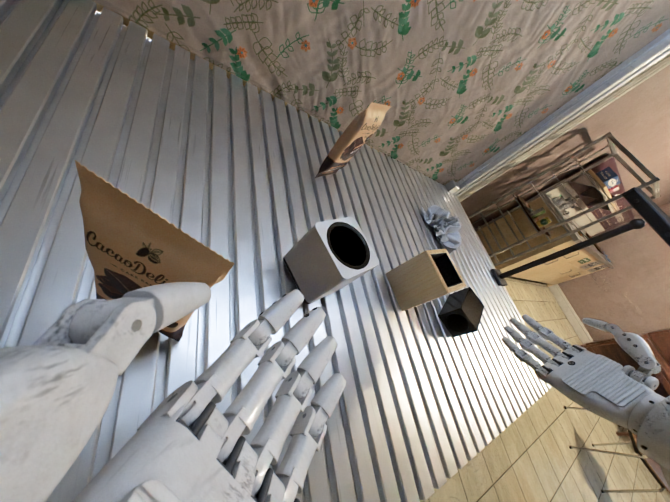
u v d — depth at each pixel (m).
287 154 0.486
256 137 0.455
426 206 0.788
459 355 0.513
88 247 0.133
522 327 0.426
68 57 0.314
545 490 1.747
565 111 0.770
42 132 0.267
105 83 0.339
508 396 0.544
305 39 0.481
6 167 0.226
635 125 2.041
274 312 0.142
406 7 0.470
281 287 0.348
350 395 0.320
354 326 0.379
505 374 0.580
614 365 0.324
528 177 2.416
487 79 0.638
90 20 0.369
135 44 0.389
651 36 0.628
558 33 0.573
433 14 0.489
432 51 0.549
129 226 0.119
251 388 0.117
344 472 0.272
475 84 0.643
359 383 0.338
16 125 0.246
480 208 2.779
